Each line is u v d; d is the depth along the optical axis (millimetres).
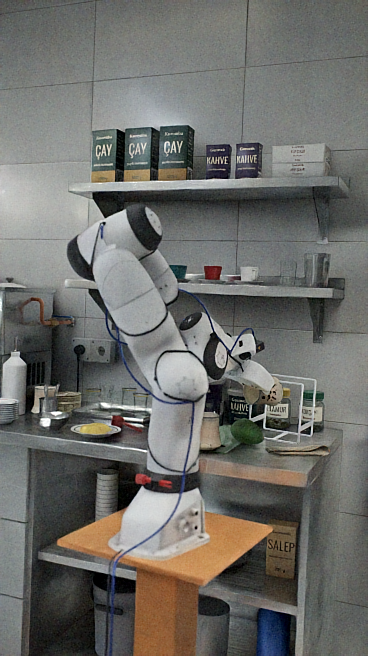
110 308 1347
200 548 1330
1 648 1981
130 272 1325
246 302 2295
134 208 1387
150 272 1495
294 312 2233
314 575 1774
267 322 2269
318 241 2185
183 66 2361
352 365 2166
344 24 2152
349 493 2179
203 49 2332
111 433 1882
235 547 1343
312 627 1787
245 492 2288
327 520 1944
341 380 2181
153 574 1376
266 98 2253
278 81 2236
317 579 1825
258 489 2271
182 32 2360
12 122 2635
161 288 1506
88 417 2195
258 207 2271
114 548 1303
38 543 1989
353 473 2173
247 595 1750
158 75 2400
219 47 2310
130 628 1986
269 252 2261
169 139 2210
